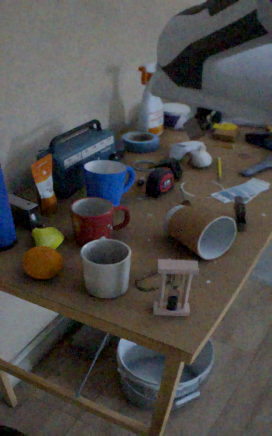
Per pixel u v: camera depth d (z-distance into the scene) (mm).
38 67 937
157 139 1179
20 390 1528
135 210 975
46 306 818
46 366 1593
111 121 1298
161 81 528
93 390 1496
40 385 1191
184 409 1398
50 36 908
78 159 985
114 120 1309
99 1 964
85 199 867
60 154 954
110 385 1504
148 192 1009
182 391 1285
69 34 952
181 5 1292
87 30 993
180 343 690
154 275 812
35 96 982
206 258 815
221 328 1630
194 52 319
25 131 1019
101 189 924
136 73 1279
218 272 800
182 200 990
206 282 784
